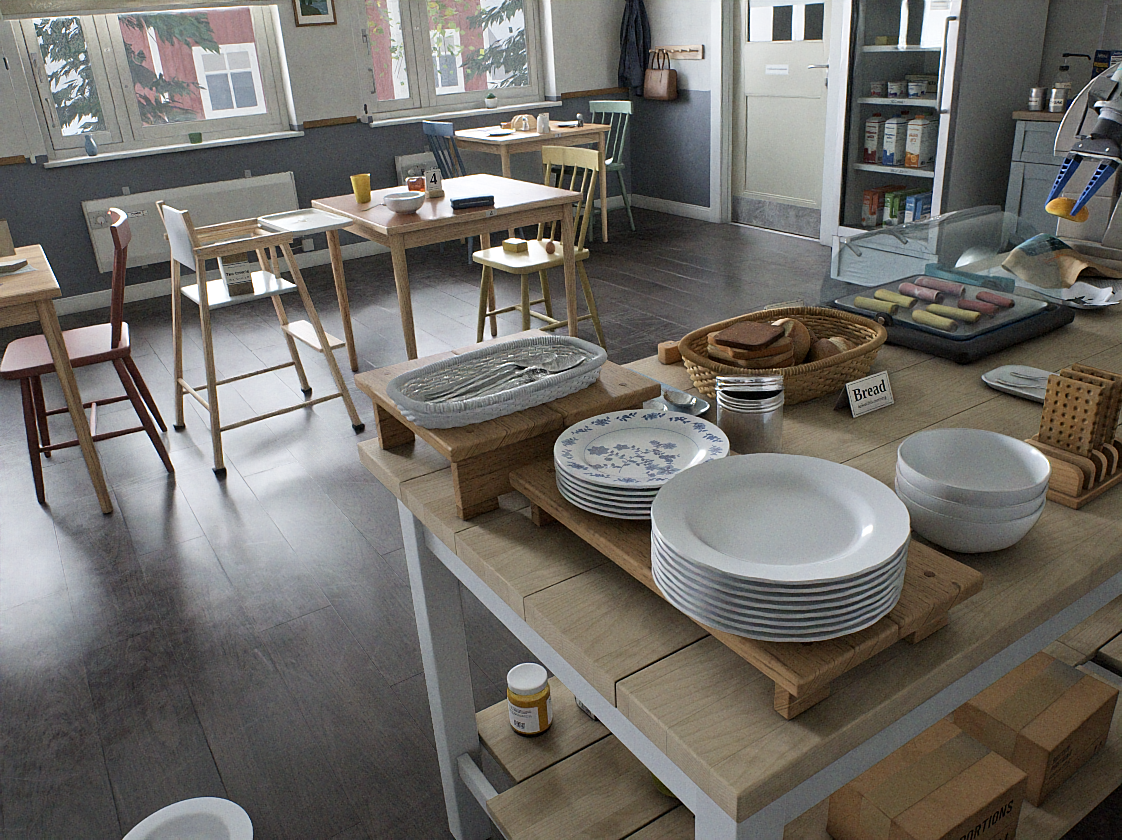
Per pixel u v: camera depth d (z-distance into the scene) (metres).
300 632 2.155
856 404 1.256
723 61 5.719
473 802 1.515
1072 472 0.988
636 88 6.444
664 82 6.077
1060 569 0.890
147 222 5.030
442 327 4.347
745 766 0.682
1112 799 1.551
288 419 3.396
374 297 4.934
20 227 4.776
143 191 5.054
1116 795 1.559
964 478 0.975
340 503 2.750
